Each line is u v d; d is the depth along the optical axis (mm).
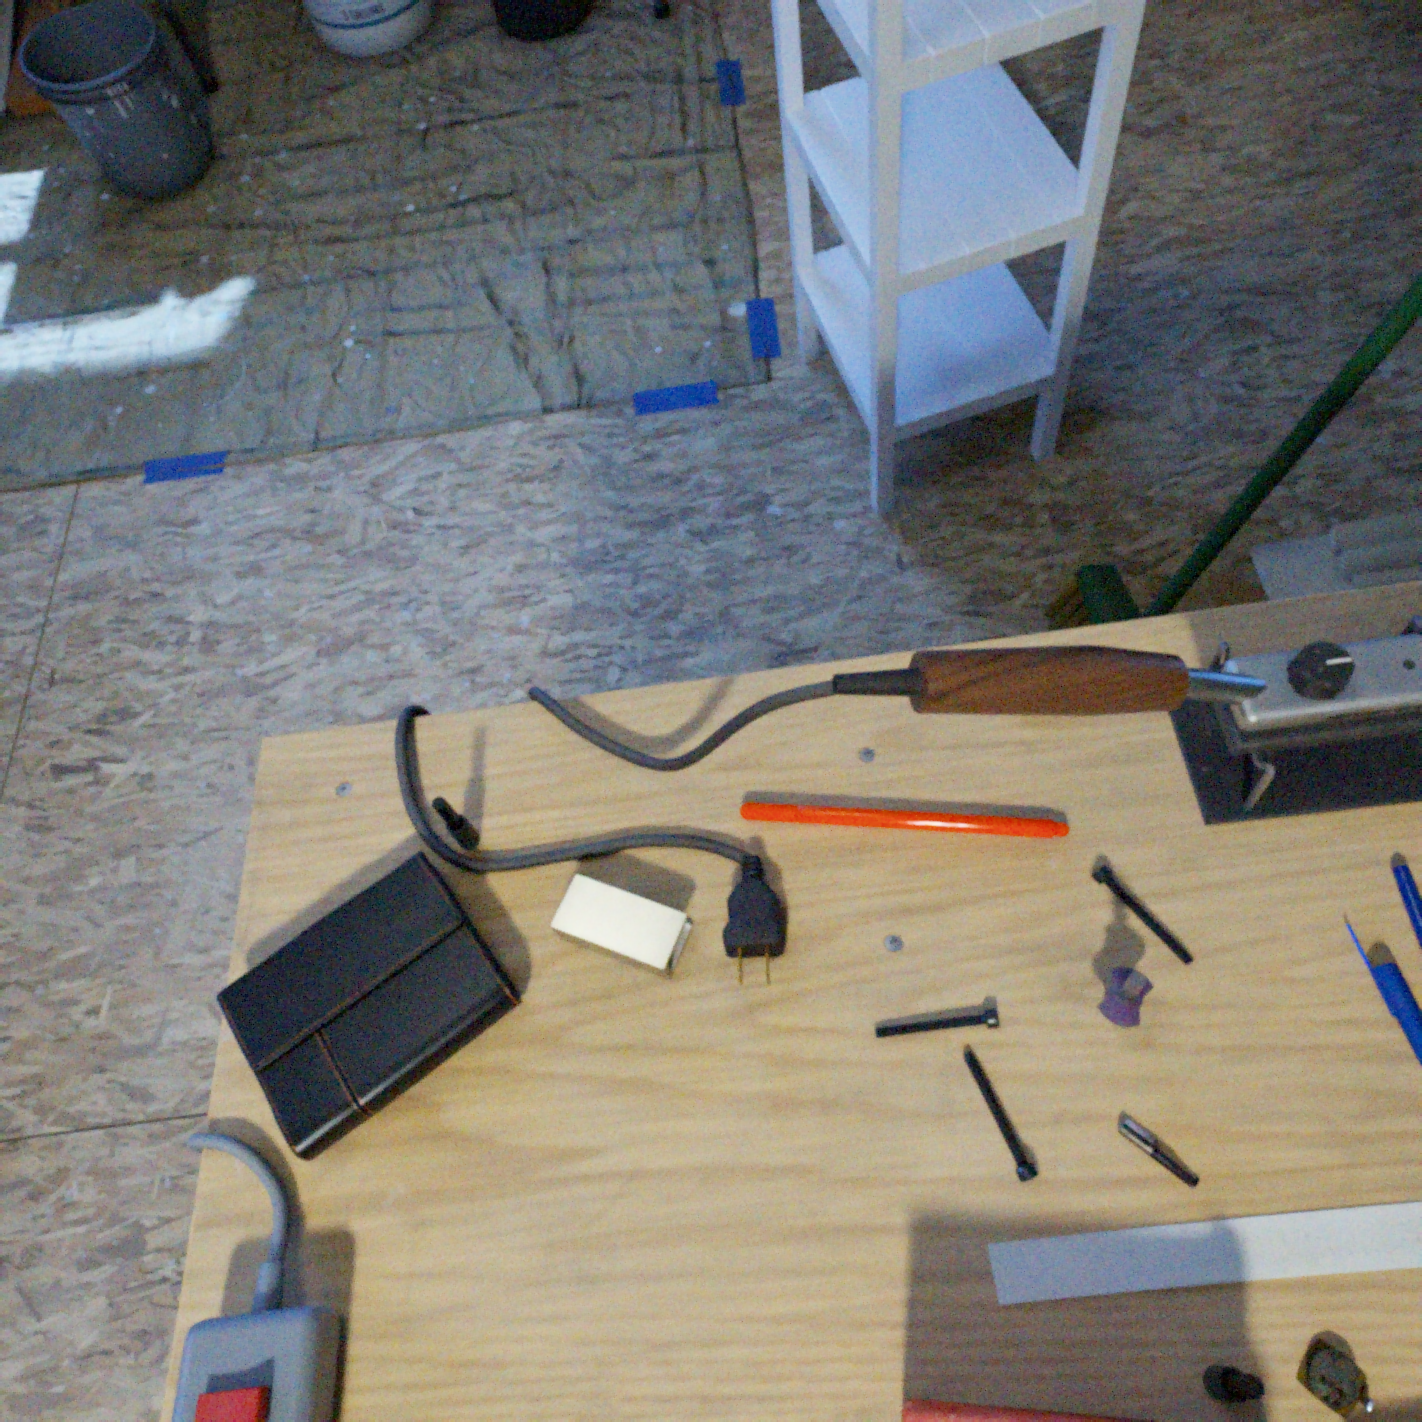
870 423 1592
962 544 1685
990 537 1684
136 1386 1289
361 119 2359
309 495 1891
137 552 1876
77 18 2222
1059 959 525
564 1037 536
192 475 1943
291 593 1797
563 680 1658
